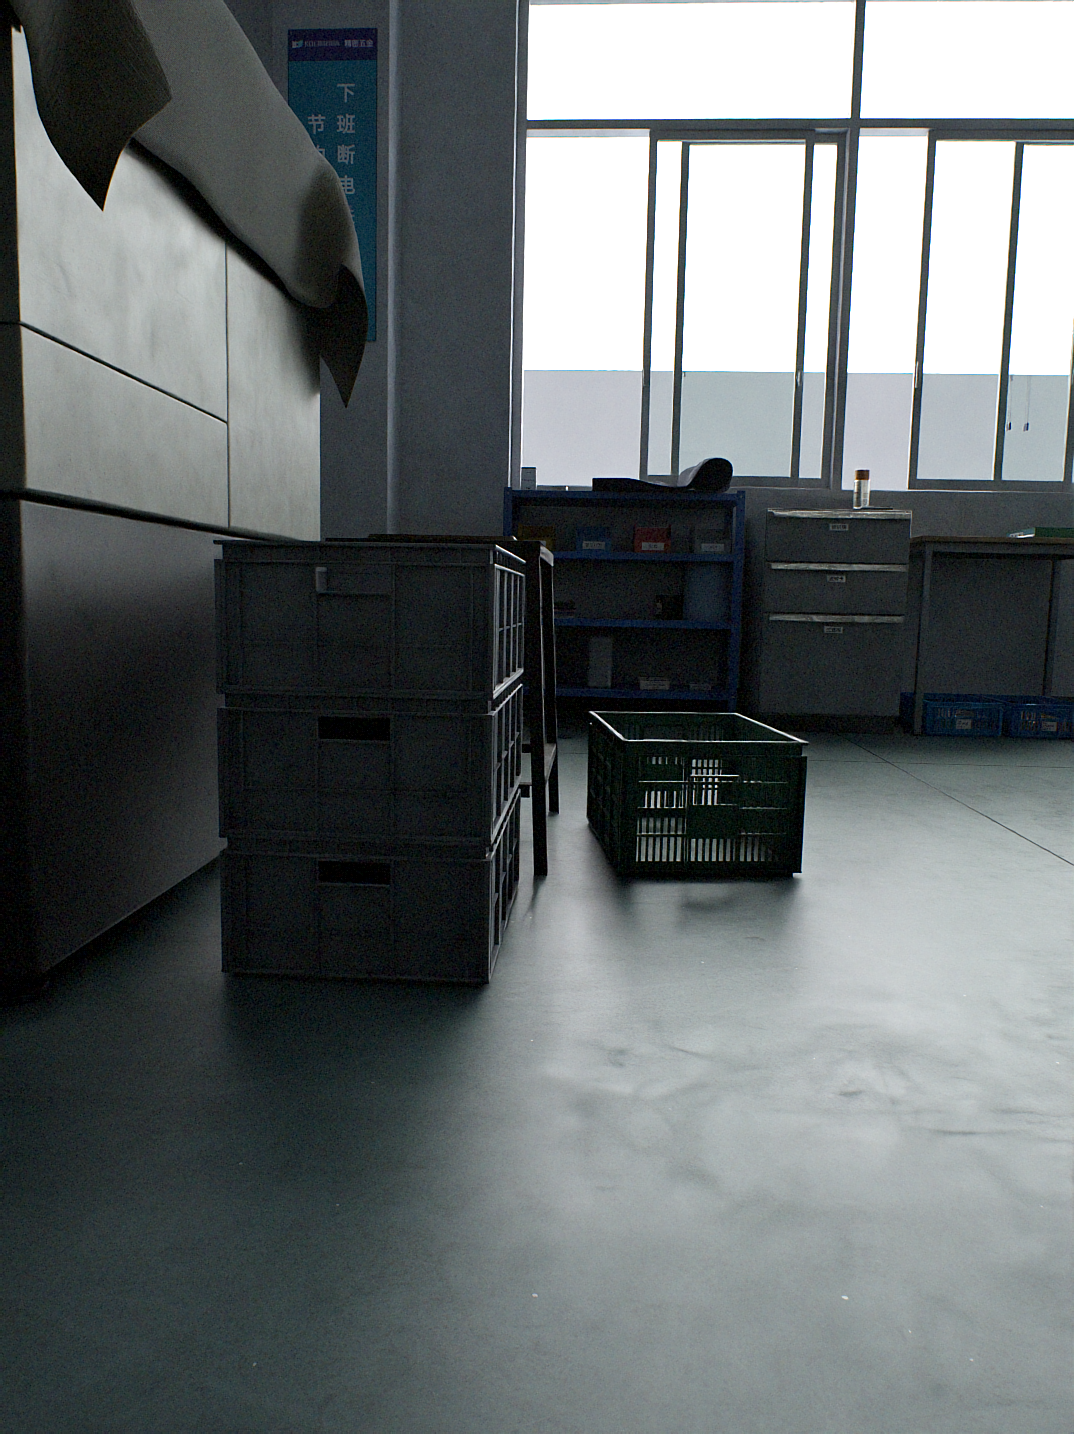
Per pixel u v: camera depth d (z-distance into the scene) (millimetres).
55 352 1137
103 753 1318
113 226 1261
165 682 1502
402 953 1308
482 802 1270
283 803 1294
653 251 4483
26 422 1084
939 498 4522
